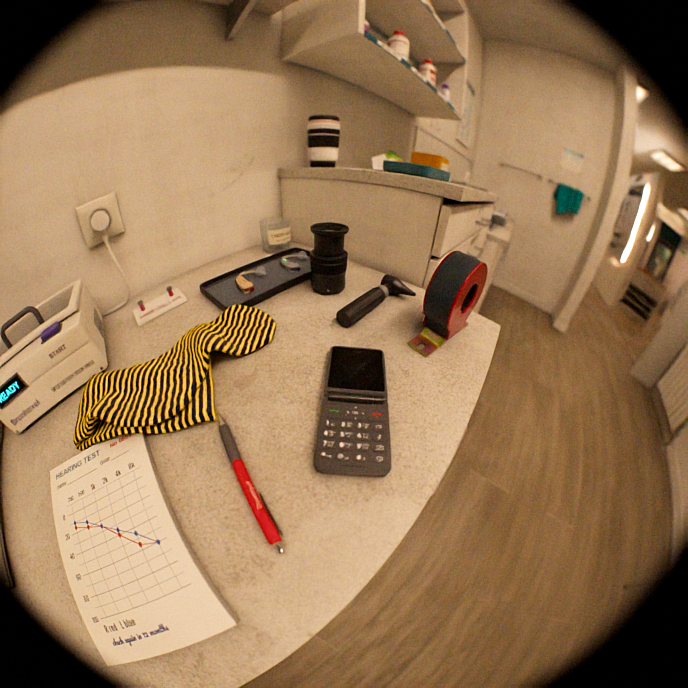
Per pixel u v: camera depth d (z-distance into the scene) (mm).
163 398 203
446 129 1053
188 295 389
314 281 385
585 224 1229
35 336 148
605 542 343
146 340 292
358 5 148
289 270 452
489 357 290
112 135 200
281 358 279
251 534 134
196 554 113
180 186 364
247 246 574
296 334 314
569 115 776
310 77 394
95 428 166
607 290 2458
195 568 98
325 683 194
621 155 543
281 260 472
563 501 602
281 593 101
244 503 153
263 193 526
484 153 1576
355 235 483
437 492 759
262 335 296
